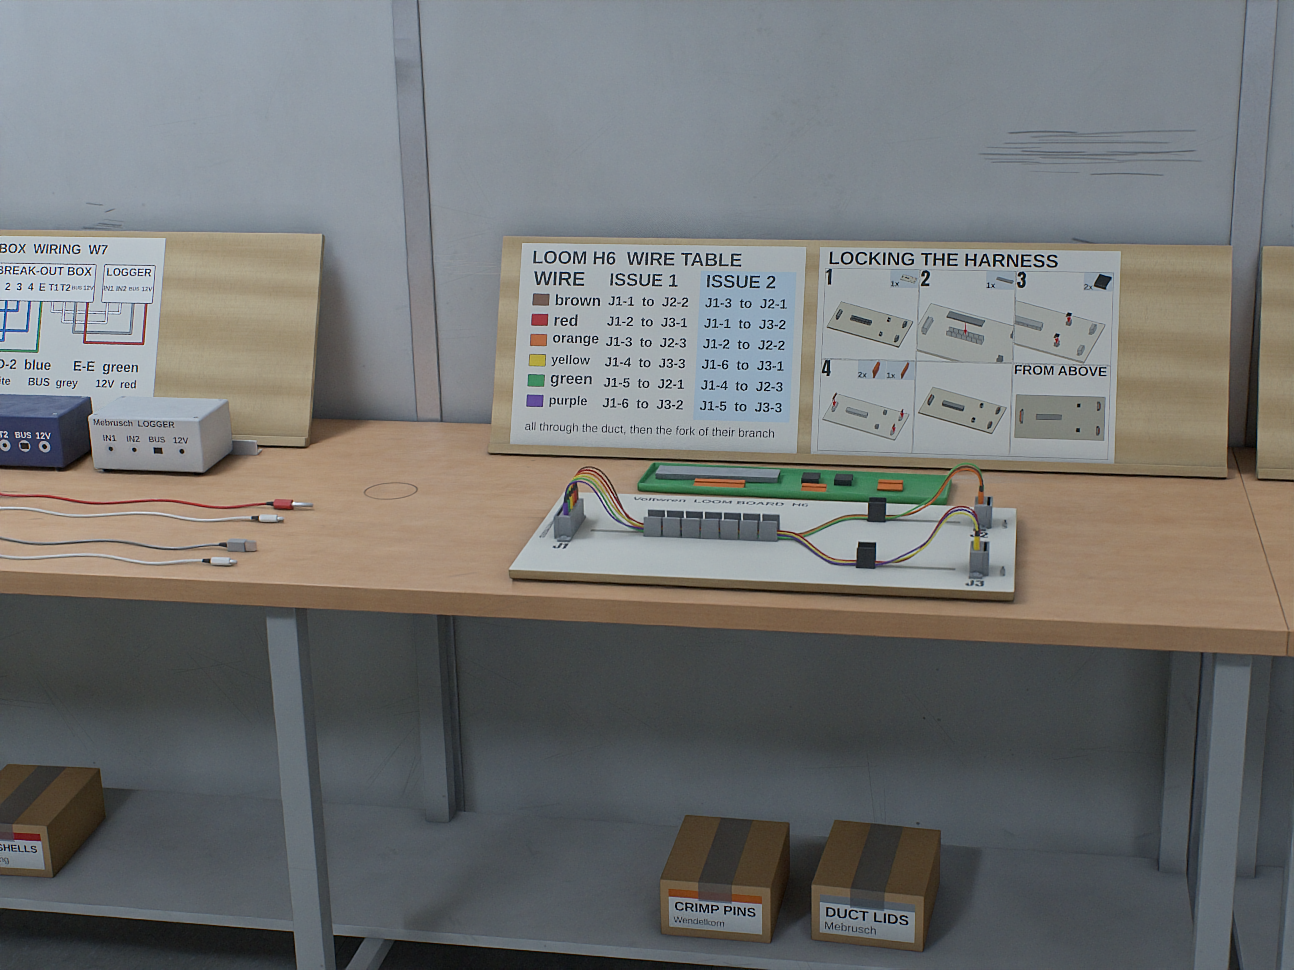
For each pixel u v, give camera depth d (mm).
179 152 3026
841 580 2334
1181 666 2897
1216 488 2675
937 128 2805
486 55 2892
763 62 2822
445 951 3226
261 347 2988
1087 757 3058
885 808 3148
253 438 2962
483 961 3195
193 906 2971
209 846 3148
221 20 2950
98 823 3221
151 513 2672
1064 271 2785
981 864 3036
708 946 2830
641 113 2877
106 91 3018
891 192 2845
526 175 2937
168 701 3332
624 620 2346
